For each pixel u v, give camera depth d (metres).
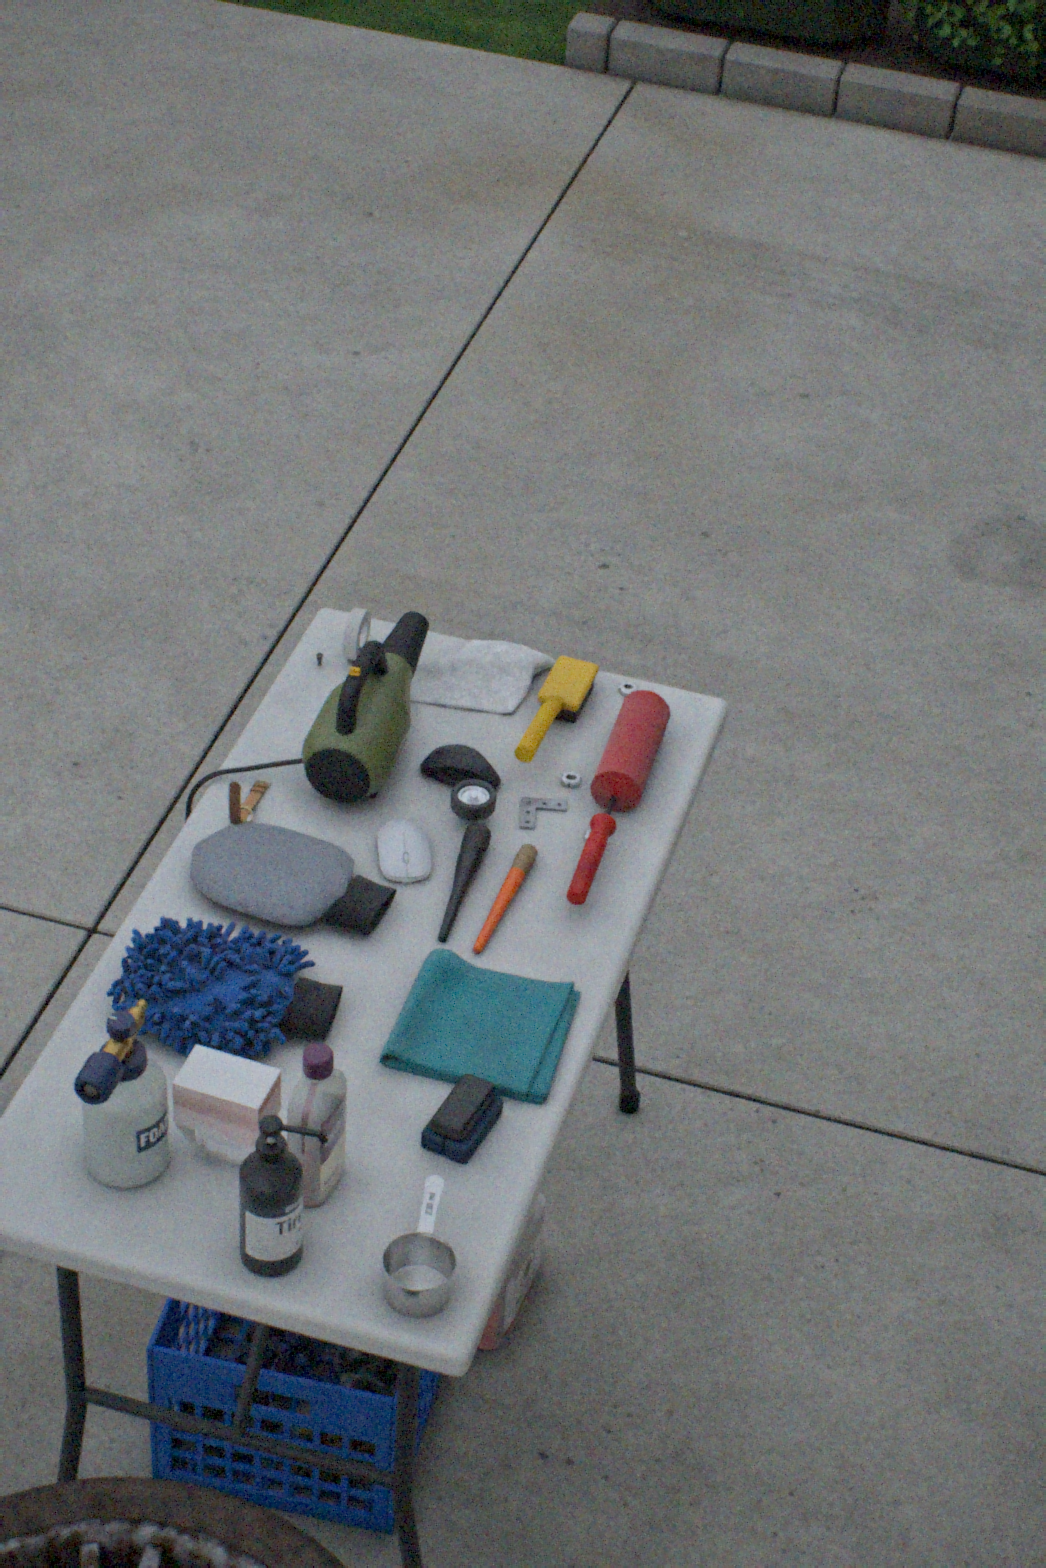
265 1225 2.851
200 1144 3.027
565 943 3.349
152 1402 3.460
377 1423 3.388
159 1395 3.447
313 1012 3.183
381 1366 3.689
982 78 6.987
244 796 3.522
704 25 7.097
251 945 3.244
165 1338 3.455
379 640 3.805
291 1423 3.425
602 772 3.518
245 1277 2.905
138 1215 2.961
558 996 3.252
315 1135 2.795
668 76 6.965
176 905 3.352
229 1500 2.894
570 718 3.684
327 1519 3.539
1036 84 6.975
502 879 3.433
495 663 3.735
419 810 3.526
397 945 3.325
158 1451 3.524
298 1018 3.176
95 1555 2.843
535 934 3.358
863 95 6.849
